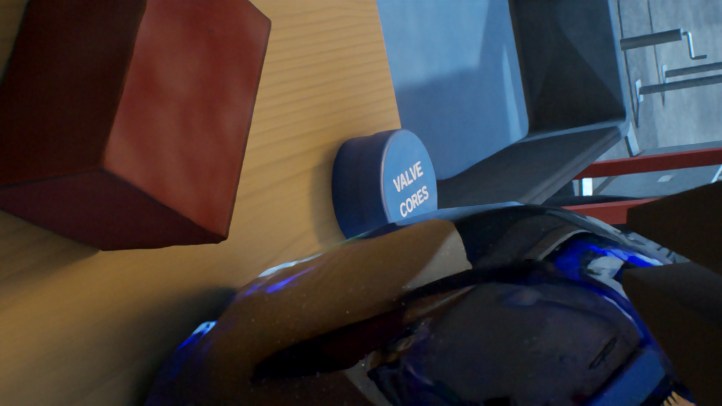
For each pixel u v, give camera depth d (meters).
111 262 0.275
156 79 0.227
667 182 2.891
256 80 0.264
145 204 0.226
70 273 0.261
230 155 0.249
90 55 0.229
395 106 0.450
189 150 0.234
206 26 0.246
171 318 0.296
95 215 0.238
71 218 0.242
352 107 0.412
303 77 0.379
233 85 0.253
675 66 5.965
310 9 0.389
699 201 0.054
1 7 0.249
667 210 0.058
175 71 0.233
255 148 0.345
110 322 0.273
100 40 0.230
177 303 0.299
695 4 6.937
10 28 0.251
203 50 0.244
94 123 0.216
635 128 4.790
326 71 0.395
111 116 0.213
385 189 0.378
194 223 0.234
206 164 0.240
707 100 7.015
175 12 0.236
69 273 0.261
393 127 0.446
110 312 0.273
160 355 0.290
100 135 0.212
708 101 7.054
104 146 0.210
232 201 0.248
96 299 0.269
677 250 0.057
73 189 0.222
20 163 0.224
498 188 0.957
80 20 0.238
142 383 0.282
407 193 0.396
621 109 1.297
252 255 0.337
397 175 0.389
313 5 0.391
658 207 0.059
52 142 0.221
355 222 0.388
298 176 0.369
